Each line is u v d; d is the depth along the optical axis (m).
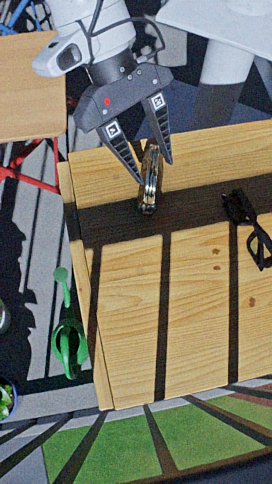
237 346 0.577
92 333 0.604
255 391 0.750
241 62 1.012
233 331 0.583
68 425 1.219
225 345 0.577
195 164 0.669
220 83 1.100
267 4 0.834
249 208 0.625
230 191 0.654
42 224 1.430
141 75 0.497
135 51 1.686
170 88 1.608
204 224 0.636
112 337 0.580
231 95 1.150
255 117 1.569
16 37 1.143
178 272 0.611
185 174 0.663
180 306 0.595
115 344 0.576
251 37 0.831
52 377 1.266
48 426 1.216
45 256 1.393
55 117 1.050
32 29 1.730
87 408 1.138
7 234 1.417
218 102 1.180
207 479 0.240
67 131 1.553
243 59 1.002
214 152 0.677
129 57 0.469
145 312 0.592
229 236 0.630
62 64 0.426
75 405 1.239
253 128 0.694
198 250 0.622
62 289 1.357
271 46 0.824
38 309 1.335
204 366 0.567
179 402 1.245
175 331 0.583
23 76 1.094
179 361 0.570
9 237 1.414
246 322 0.588
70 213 0.664
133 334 0.581
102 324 0.585
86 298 0.620
